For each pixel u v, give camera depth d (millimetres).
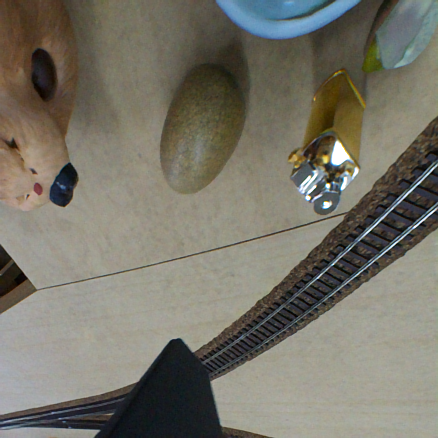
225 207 242
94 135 237
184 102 174
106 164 247
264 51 186
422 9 147
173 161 188
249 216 242
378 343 290
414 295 253
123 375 445
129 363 420
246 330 312
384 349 293
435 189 203
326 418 383
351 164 149
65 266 331
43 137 161
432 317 262
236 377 376
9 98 154
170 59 199
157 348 380
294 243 247
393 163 203
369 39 164
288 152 211
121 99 218
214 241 263
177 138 180
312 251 247
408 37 151
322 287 261
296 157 144
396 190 207
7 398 620
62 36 170
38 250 327
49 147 164
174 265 290
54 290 361
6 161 159
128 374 439
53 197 181
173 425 66
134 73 208
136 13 192
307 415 389
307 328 298
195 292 304
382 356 299
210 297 303
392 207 209
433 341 276
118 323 369
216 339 337
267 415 412
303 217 233
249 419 431
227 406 424
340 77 178
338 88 171
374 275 248
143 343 381
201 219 254
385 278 249
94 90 220
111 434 57
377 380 320
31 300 386
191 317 328
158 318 343
